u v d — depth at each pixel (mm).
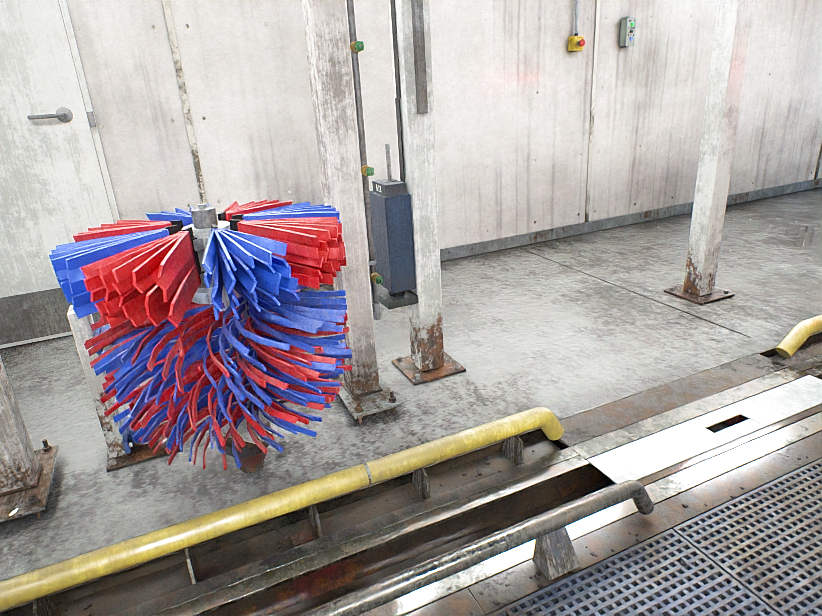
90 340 1352
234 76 2751
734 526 1396
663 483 1548
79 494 1648
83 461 1798
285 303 1505
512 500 1696
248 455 1591
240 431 1556
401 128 1891
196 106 2722
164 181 2763
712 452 1658
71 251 1271
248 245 1235
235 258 1219
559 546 1295
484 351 2352
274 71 2818
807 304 2605
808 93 4484
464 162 3409
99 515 1560
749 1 2301
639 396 1964
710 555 1315
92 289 1171
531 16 3299
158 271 1196
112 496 1631
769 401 1888
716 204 2586
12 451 1564
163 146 2714
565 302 2798
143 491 1644
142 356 1324
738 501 1472
